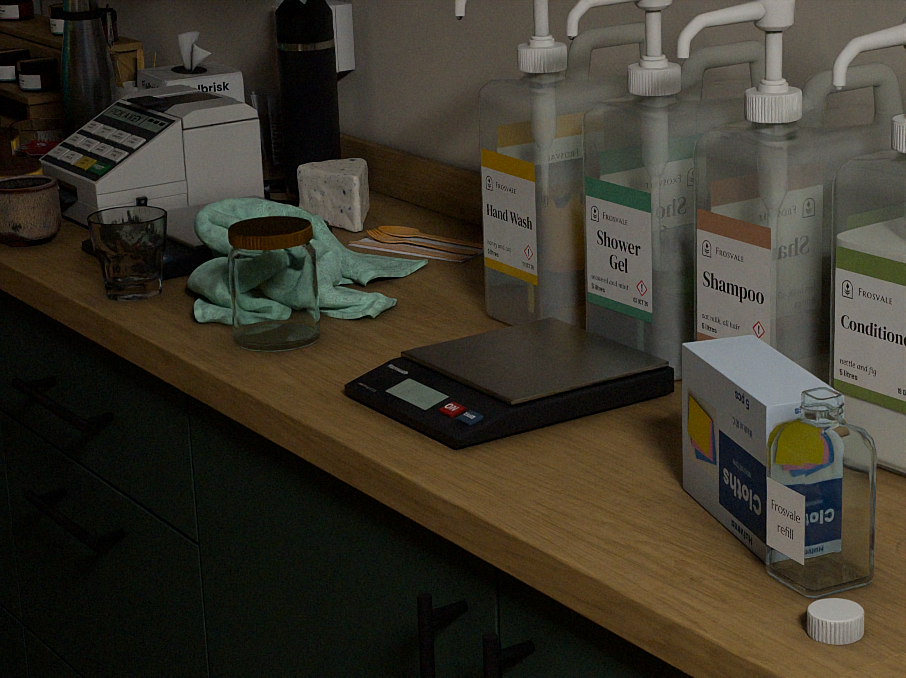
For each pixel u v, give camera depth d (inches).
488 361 73.64
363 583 72.45
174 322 84.37
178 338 82.22
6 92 123.53
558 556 60.13
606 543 60.86
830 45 76.20
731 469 60.57
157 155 99.08
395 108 103.14
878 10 73.80
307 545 75.61
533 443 69.18
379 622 72.00
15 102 133.20
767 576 58.17
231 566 81.70
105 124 103.13
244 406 75.98
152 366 82.47
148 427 86.09
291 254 87.55
